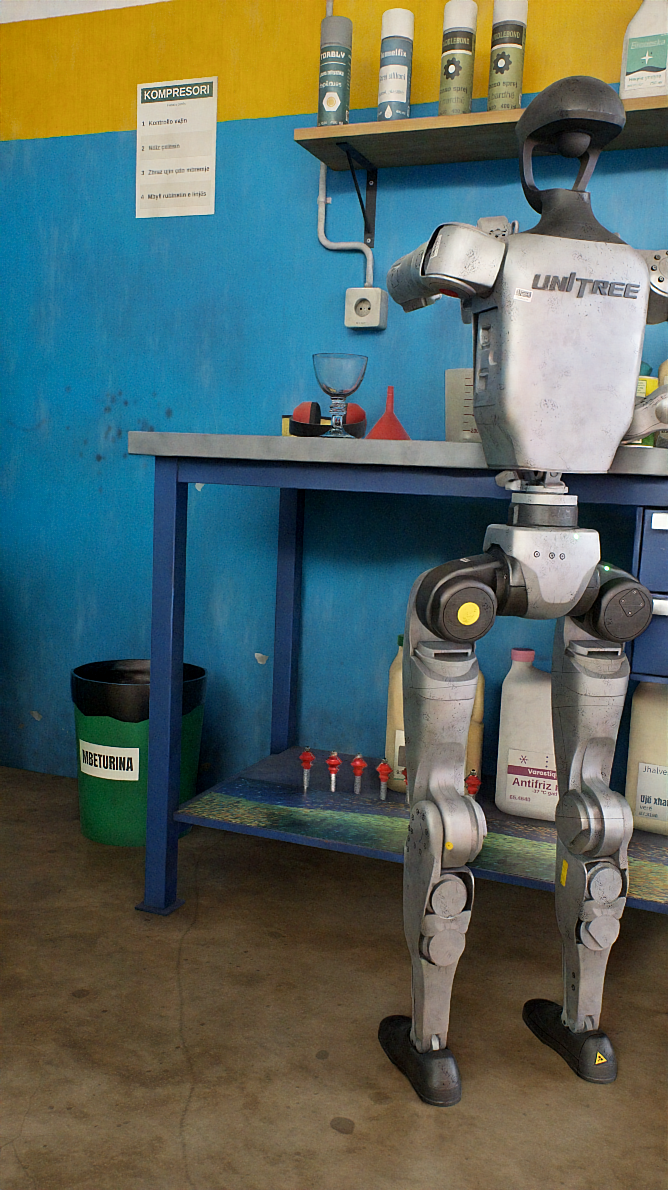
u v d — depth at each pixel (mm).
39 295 2635
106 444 2606
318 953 1812
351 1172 1258
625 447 1520
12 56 2594
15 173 2625
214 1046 1512
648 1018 1649
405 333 2293
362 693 2415
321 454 1697
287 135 2349
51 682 2740
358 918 1959
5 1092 1387
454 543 2298
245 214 2406
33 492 2702
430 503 2309
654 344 2104
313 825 1902
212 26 2391
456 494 1666
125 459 2590
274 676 2412
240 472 1805
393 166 2260
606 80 2091
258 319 2419
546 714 1968
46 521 2696
